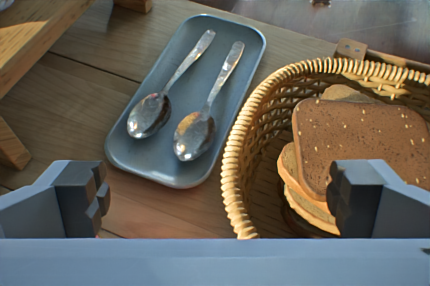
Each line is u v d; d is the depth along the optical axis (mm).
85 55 407
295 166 247
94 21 439
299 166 241
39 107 364
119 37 425
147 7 446
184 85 382
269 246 57
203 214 309
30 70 390
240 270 52
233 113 354
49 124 353
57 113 361
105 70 396
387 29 1667
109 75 392
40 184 92
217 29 433
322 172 234
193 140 343
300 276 50
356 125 257
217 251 56
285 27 1641
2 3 274
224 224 305
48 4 286
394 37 1638
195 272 51
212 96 355
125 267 52
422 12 1750
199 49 408
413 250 56
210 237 299
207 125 347
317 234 262
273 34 441
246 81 380
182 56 406
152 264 53
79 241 59
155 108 358
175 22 445
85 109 365
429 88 320
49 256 55
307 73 324
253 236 231
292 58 420
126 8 455
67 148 339
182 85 382
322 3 1741
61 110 363
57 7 285
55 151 337
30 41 263
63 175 96
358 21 1689
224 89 382
